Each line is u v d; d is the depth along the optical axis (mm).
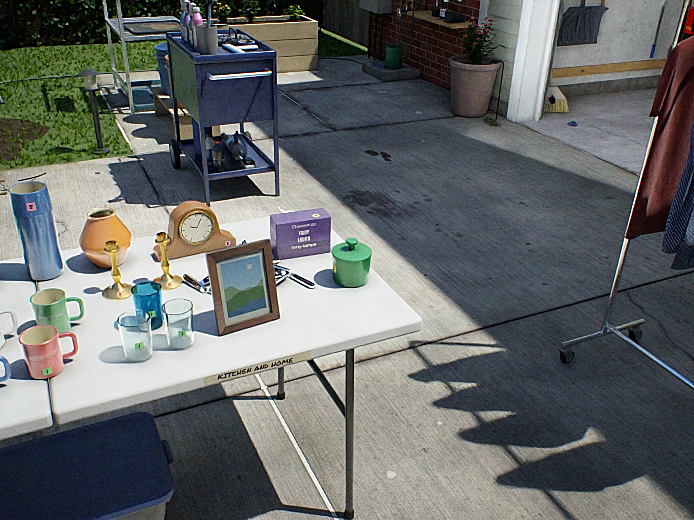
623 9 6428
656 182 2279
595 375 2735
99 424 2001
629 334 2943
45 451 1903
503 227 3948
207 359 1556
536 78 5709
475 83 5718
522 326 3035
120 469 1852
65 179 4410
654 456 2342
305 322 1702
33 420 1377
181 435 2369
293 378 2669
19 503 1740
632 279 3443
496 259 3594
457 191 4414
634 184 4612
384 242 3734
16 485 1792
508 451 2344
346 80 6978
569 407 2557
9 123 5411
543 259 3609
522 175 4704
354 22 8487
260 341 1624
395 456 2308
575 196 4395
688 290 3360
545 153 5128
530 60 5596
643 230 2365
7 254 3493
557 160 4997
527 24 5442
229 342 1617
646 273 3503
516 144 5299
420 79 7105
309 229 1973
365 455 2309
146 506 1762
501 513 2106
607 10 6350
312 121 5686
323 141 5233
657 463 2313
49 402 1424
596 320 3096
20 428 1371
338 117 5809
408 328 1727
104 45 8061
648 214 2338
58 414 1396
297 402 2539
